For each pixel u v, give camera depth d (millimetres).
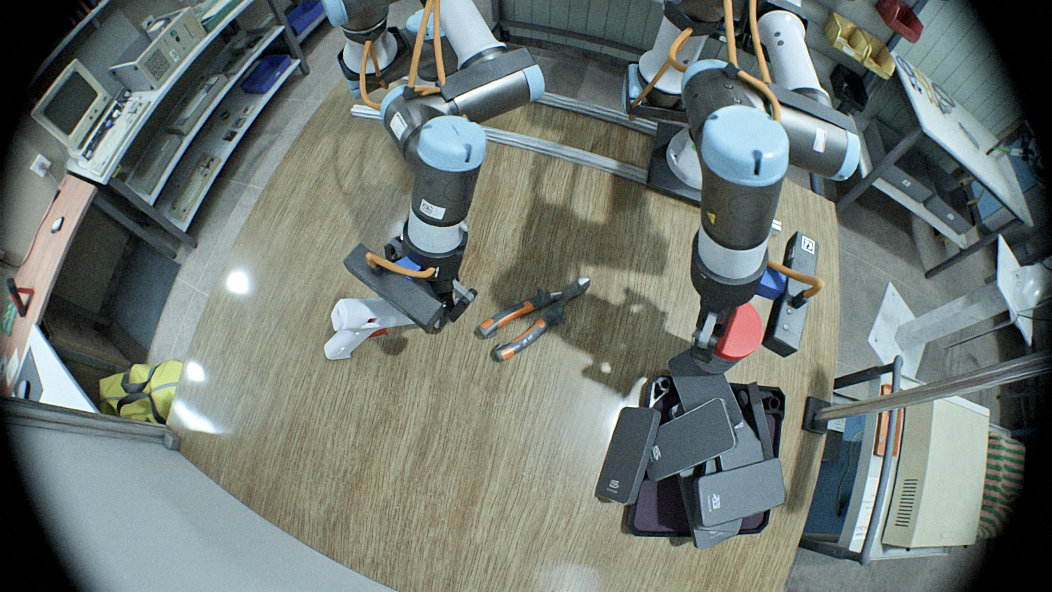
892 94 1246
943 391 286
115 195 1284
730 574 499
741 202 246
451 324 643
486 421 594
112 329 1467
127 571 190
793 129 272
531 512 548
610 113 763
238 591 291
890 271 1590
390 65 563
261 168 1768
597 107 769
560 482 564
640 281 667
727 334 440
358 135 774
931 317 1204
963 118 944
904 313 1496
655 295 659
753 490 440
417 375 616
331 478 557
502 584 508
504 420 595
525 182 728
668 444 511
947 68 905
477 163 361
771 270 335
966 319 975
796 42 296
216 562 318
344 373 615
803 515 524
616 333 638
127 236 1575
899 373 555
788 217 715
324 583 422
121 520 251
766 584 485
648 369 619
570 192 722
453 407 600
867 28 990
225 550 358
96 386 1106
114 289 1538
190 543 317
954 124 910
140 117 1013
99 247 1367
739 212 255
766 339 315
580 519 544
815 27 1151
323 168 747
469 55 400
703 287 354
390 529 534
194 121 1351
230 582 298
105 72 1002
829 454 860
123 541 223
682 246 688
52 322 925
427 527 538
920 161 1287
